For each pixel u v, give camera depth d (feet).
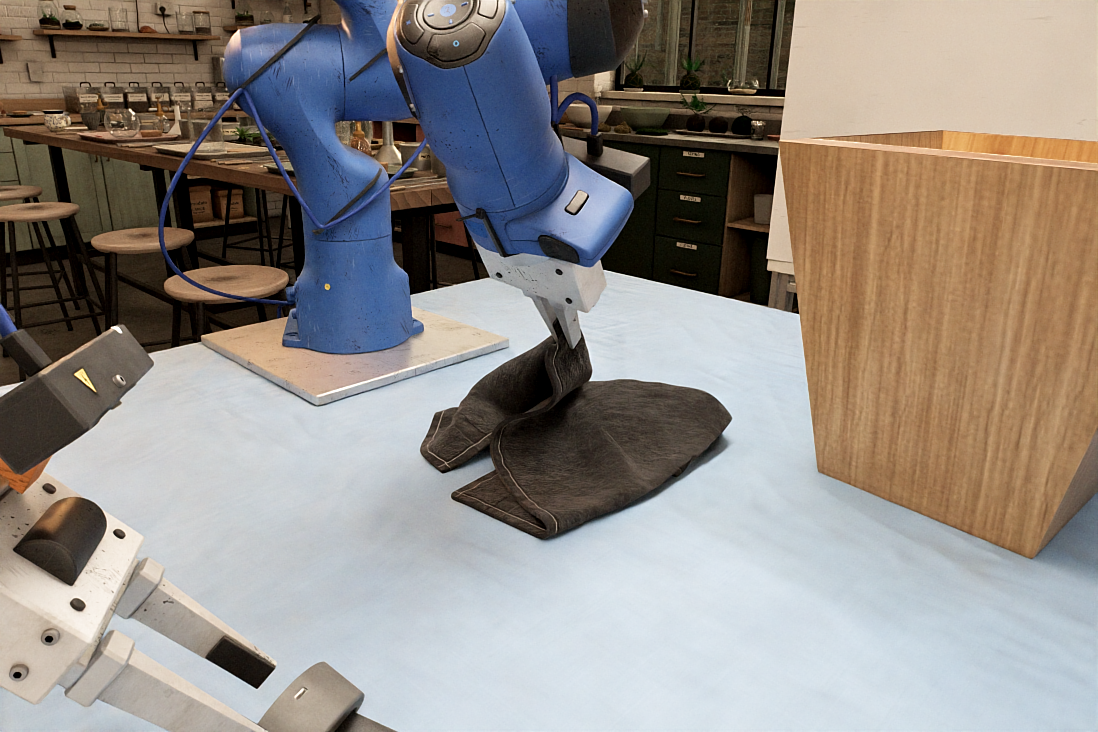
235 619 1.732
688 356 3.428
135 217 17.425
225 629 1.302
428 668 1.603
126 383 1.107
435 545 2.023
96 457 2.436
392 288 3.330
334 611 1.766
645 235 13.688
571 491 2.247
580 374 2.493
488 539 2.054
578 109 14.434
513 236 1.852
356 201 3.097
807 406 2.929
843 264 2.101
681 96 13.888
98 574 1.115
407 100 1.815
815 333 2.253
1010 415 1.907
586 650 1.663
